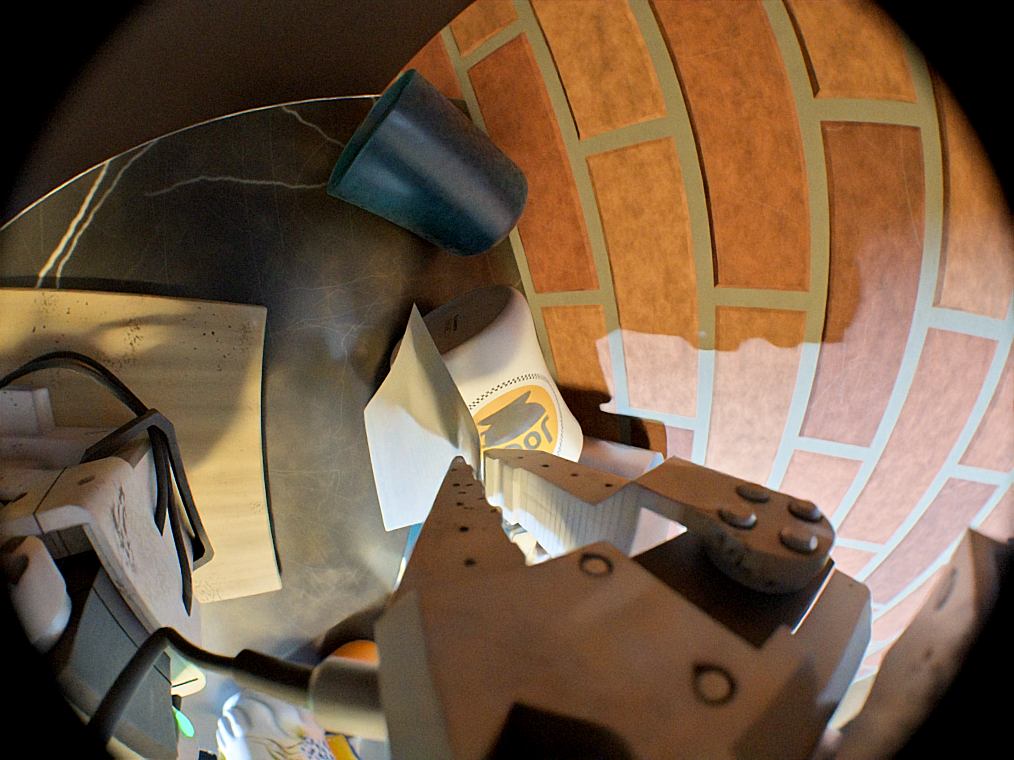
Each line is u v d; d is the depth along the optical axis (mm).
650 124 134
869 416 121
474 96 185
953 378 63
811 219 105
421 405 124
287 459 147
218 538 109
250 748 68
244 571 118
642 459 213
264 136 104
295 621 147
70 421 51
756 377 176
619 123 143
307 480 157
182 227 88
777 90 75
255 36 78
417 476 129
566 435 198
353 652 158
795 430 170
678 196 151
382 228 171
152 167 65
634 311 217
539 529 77
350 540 180
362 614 187
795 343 145
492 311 157
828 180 86
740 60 76
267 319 132
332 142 133
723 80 90
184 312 92
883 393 108
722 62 83
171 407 92
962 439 62
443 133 109
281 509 145
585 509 61
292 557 149
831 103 60
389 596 205
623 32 100
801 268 121
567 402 320
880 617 135
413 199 128
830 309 119
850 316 111
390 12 113
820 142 77
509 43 139
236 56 84
